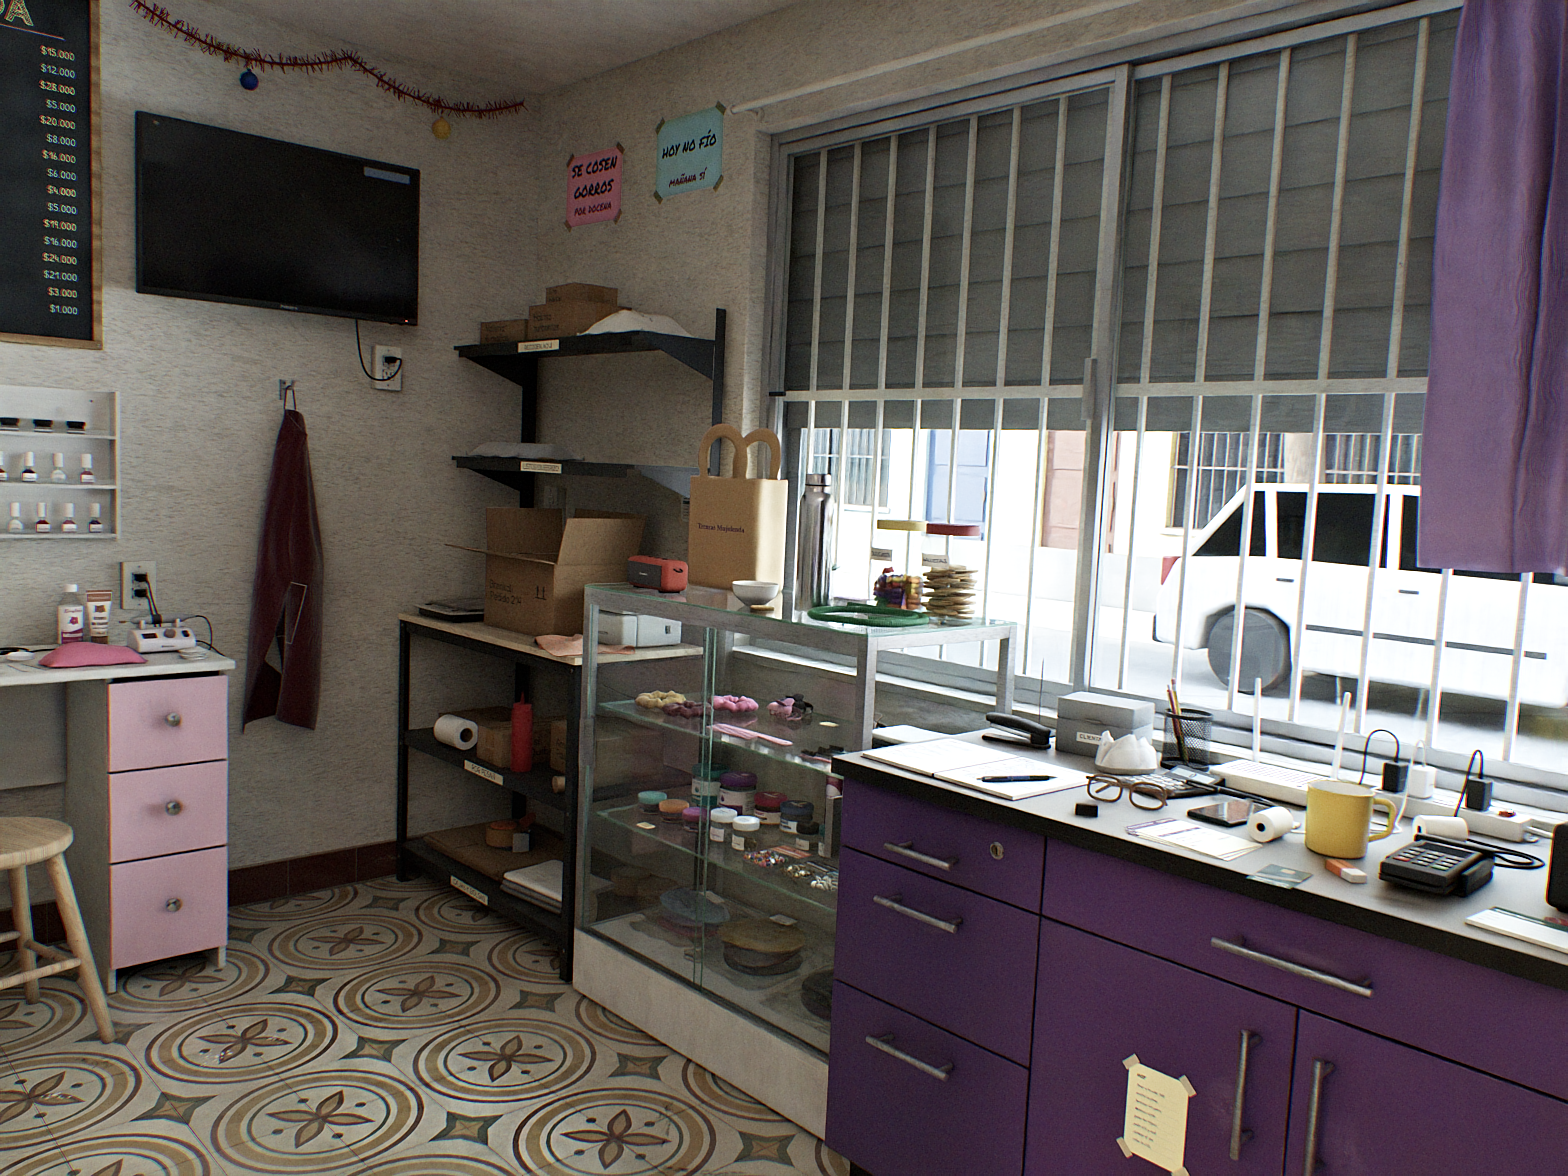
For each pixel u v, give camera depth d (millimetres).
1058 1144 1832
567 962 3010
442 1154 2251
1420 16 2015
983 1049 1931
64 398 2993
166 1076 2483
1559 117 1743
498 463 3466
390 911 3429
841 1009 2159
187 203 3056
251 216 3161
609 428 3577
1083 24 2376
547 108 3758
